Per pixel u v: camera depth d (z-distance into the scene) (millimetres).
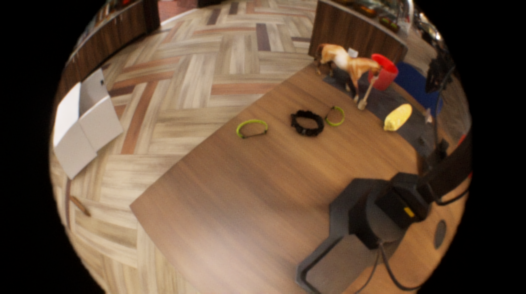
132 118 1683
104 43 2024
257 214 388
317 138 490
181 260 326
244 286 308
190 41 2442
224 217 381
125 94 1869
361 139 496
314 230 373
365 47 1573
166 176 419
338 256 294
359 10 1348
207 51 2275
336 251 300
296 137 488
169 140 1568
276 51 2306
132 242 1098
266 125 493
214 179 423
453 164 127
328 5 1505
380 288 285
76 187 1225
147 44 2498
